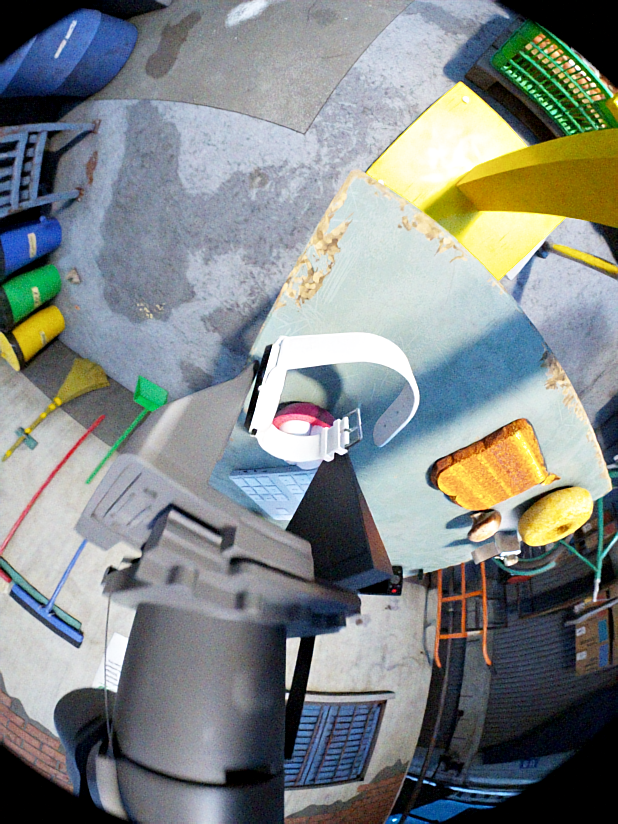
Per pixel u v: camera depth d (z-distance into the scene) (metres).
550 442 0.164
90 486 1.089
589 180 0.083
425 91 0.326
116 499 0.057
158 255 0.913
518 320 0.120
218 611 0.054
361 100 0.410
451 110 0.303
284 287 0.154
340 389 0.192
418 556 0.369
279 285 0.908
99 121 0.462
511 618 1.811
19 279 0.807
